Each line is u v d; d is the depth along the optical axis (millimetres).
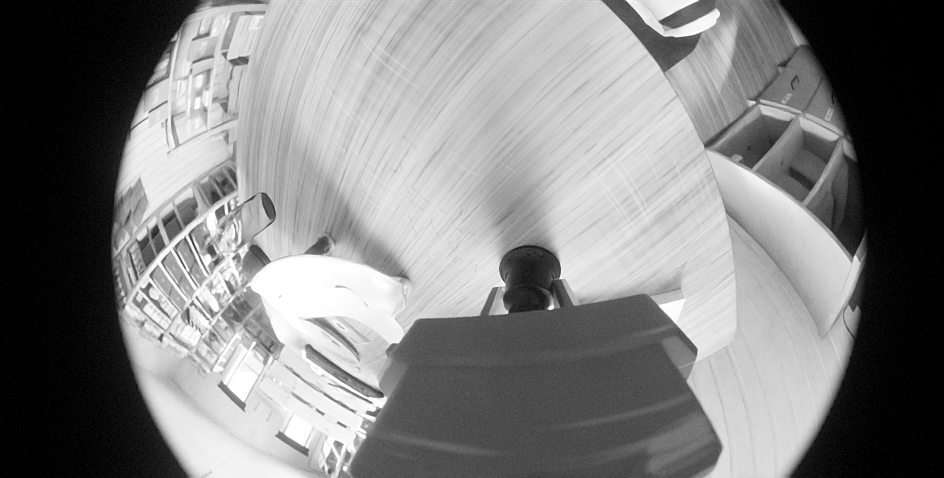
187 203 720
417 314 211
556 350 55
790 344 205
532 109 95
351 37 77
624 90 79
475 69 87
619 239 125
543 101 92
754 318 406
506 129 103
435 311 201
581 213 121
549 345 57
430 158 119
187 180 632
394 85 96
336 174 134
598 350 52
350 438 599
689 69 490
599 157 101
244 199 175
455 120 104
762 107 335
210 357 1108
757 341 351
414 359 62
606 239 127
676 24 151
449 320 80
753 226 496
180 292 611
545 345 58
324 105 104
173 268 493
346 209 151
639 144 92
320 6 60
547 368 52
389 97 100
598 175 107
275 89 95
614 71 75
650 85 73
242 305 1874
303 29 68
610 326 58
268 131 118
